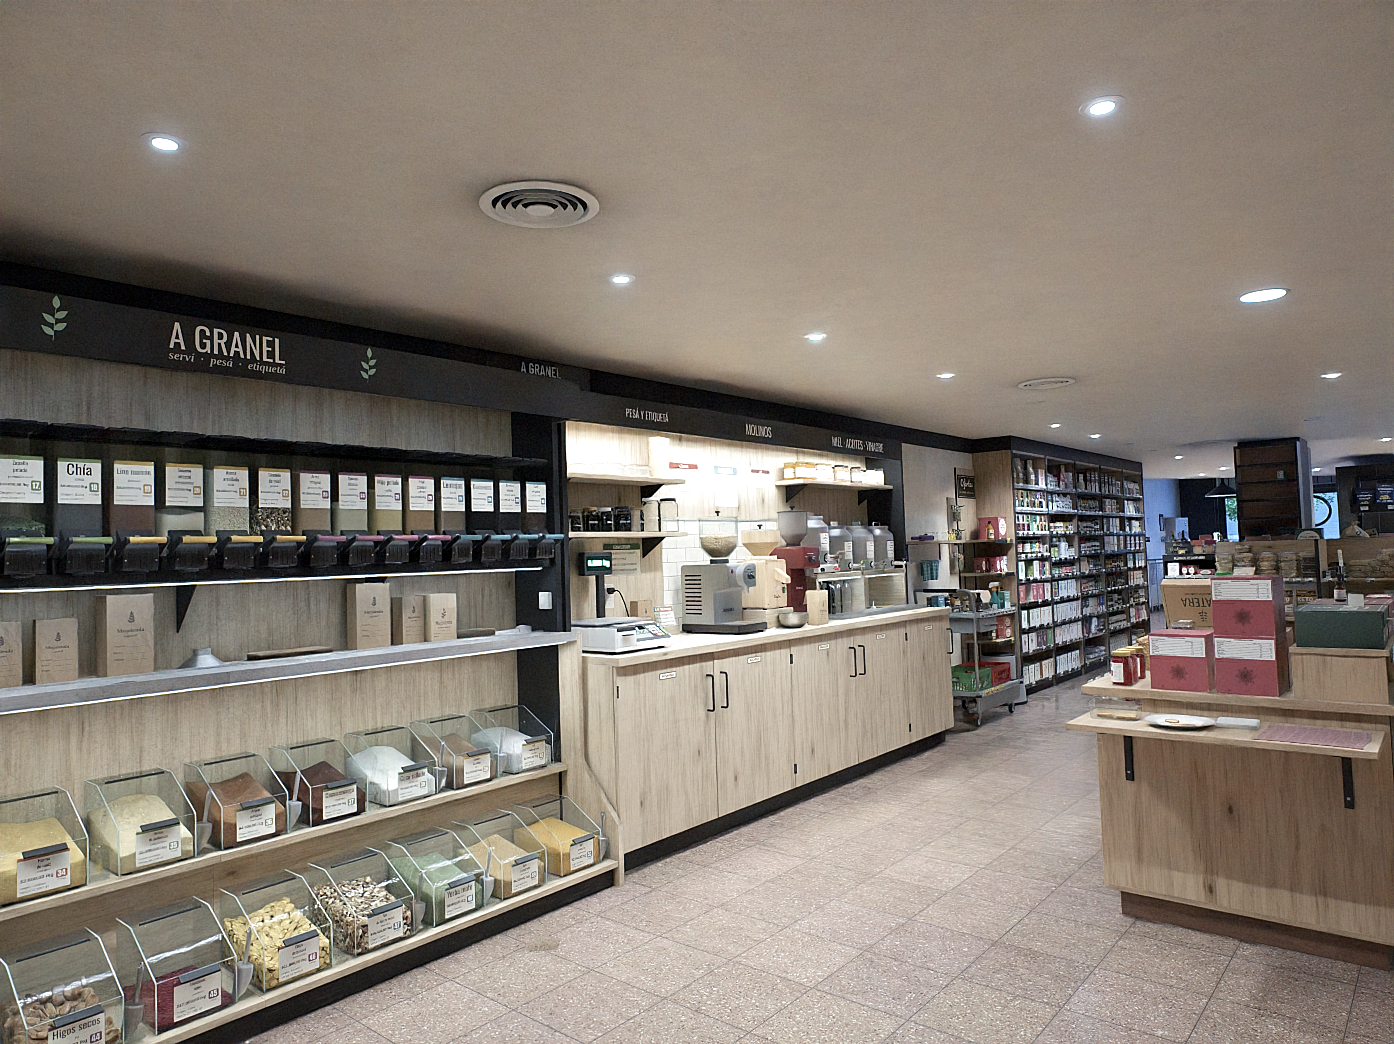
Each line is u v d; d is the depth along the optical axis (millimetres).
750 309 3479
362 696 3452
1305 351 4623
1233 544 7480
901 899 3363
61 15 1513
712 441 5157
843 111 1933
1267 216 2652
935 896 3381
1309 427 7906
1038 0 1561
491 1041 2463
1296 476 8453
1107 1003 2557
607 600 4448
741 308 3460
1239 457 8918
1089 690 3191
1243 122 2046
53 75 1693
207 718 3026
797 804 4672
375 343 3581
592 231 2593
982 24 1627
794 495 5646
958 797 4704
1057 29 1651
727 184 2295
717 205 2431
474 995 2727
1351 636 2738
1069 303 3545
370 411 3540
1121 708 3149
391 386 3138
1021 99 1906
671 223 2551
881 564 5885
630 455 4640
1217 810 2955
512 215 2414
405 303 3247
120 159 2045
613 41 1642
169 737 2936
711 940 3061
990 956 2873
